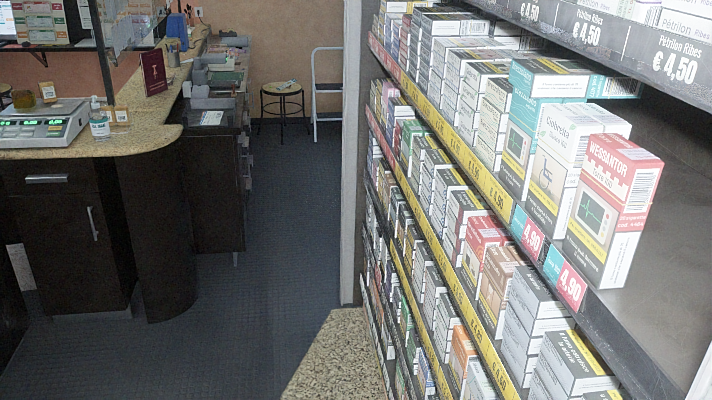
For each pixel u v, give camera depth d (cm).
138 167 231.8
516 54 67.8
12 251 284.8
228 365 246.5
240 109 301.2
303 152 467.3
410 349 98.4
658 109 64.3
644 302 38.3
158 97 284.5
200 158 280.5
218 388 234.5
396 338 106.7
